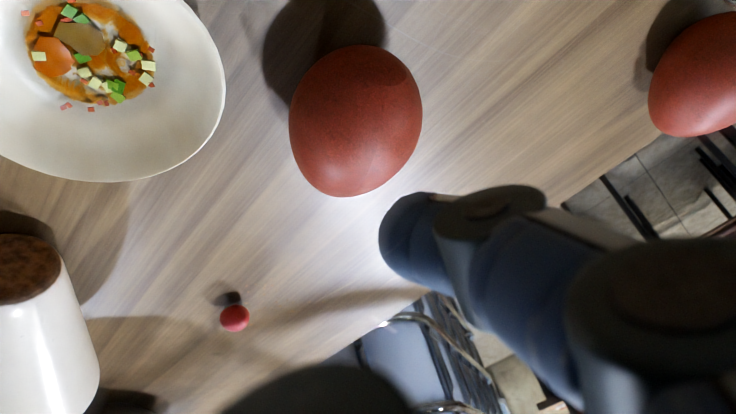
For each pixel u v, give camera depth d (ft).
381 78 0.537
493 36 0.695
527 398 12.069
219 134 0.718
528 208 0.176
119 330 1.154
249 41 0.601
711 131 0.769
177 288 1.059
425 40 0.671
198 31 0.488
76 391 0.868
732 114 0.709
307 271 1.148
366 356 3.176
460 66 0.729
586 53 0.772
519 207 0.179
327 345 1.622
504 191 0.199
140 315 1.118
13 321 0.678
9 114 0.537
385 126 0.549
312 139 0.572
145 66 0.558
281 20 0.588
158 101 0.613
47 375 0.776
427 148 0.876
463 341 5.097
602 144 1.019
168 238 0.899
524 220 0.164
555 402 5.478
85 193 0.744
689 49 0.708
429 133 0.843
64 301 0.762
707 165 6.017
